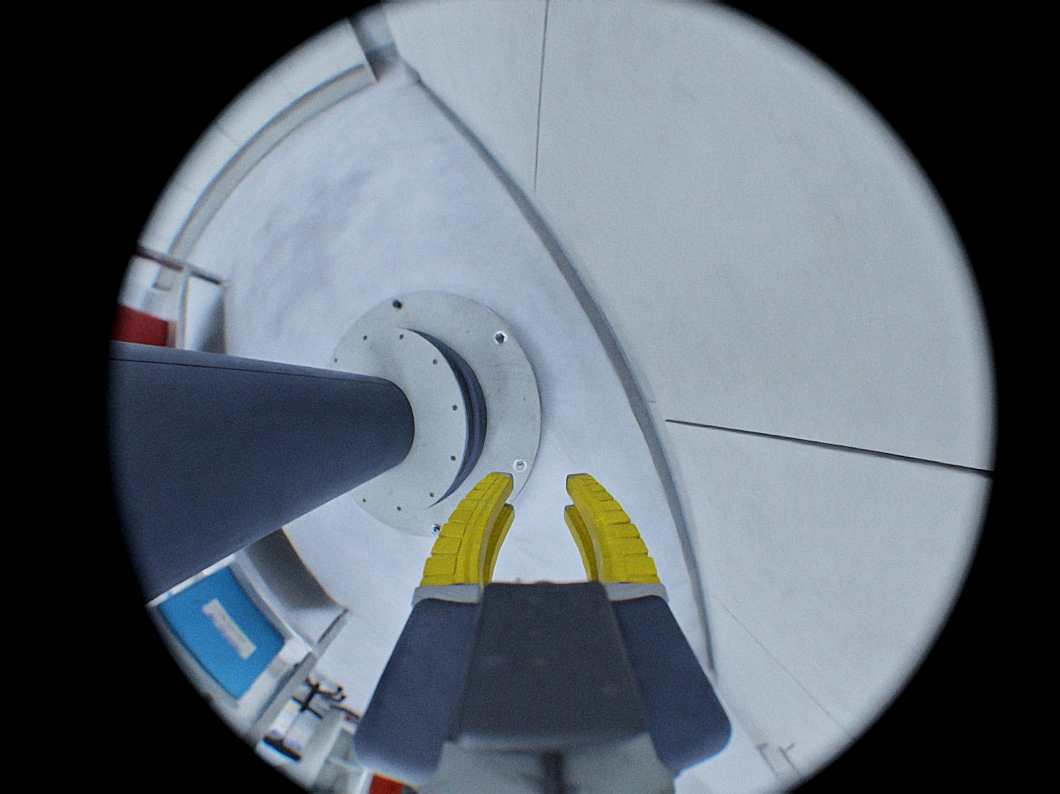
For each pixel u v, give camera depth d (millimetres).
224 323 268
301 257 315
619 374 435
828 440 74
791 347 83
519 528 438
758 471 147
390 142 301
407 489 271
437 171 345
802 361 79
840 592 57
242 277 266
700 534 306
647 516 469
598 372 431
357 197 320
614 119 76
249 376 61
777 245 61
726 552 237
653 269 163
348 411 147
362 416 165
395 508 271
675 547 490
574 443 436
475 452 319
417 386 264
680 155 69
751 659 193
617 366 434
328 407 124
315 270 330
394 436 218
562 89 73
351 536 395
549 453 432
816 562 87
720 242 92
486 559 104
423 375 264
